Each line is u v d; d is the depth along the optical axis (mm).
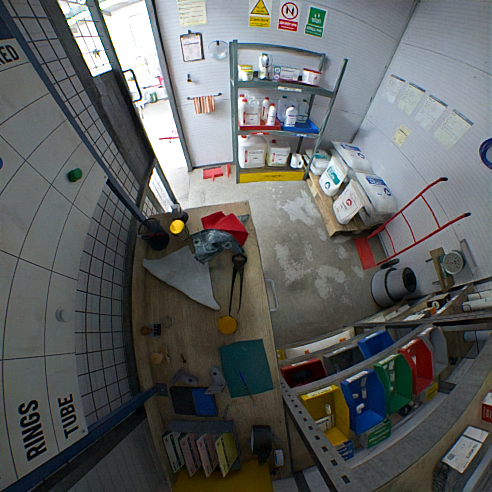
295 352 1006
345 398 336
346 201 1395
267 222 1672
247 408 348
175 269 523
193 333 446
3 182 62
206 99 1113
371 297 1354
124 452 164
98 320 320
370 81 863
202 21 469
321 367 652
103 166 291
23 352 67
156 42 524
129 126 457
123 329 398
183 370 389
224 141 1689
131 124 480
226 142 1706
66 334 146
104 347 307
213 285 508
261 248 1559
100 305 345
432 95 449
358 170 1474
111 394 251
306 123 1383
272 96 1194
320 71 874
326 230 1651
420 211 985
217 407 347
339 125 1485
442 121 485
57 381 95
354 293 1379
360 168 1487
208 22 484
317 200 1785
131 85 2742
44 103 83
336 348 750
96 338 290
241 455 262
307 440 168
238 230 553
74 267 198
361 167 1486
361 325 1008
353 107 1214
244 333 451
